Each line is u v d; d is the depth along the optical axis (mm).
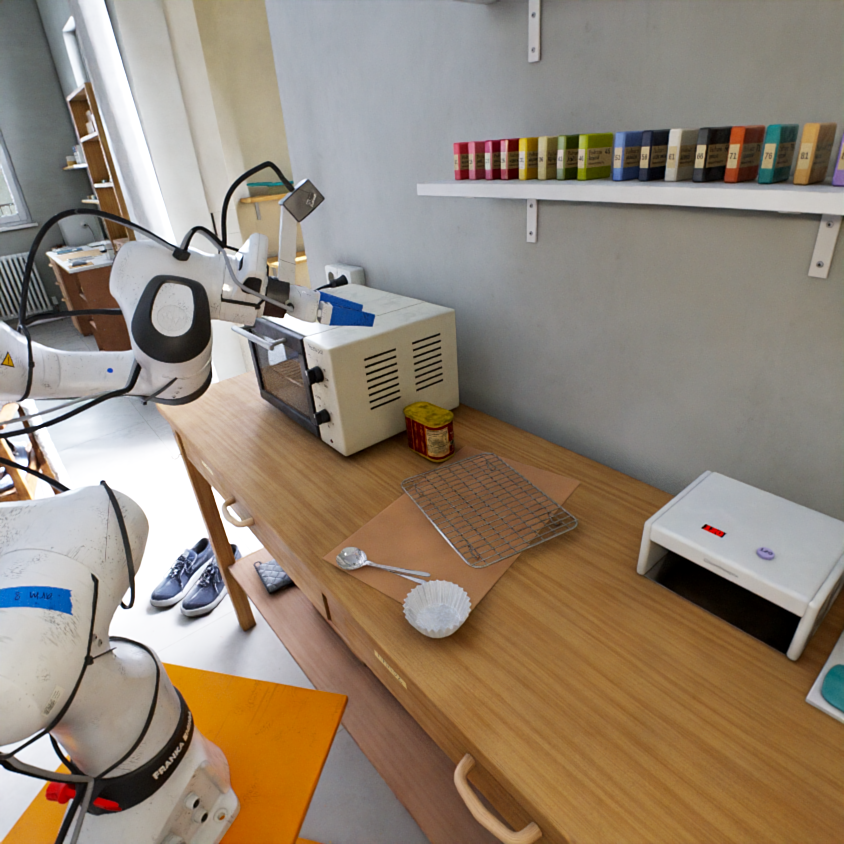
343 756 1299
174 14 2281
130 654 510
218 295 669
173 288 623
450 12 873
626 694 551
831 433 656
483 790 588
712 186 528
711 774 472
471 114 919
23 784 1271
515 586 699
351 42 1090
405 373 1018
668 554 724
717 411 766
